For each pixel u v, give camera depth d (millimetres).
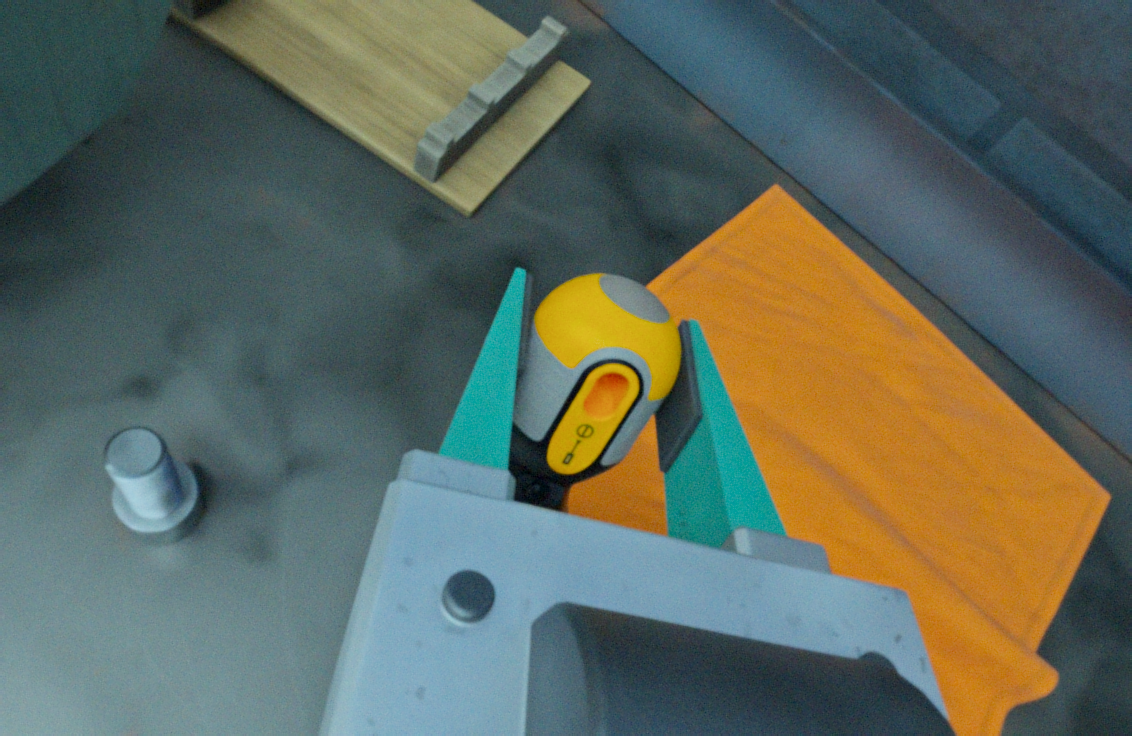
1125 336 454
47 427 322
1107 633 436
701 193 500
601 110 508
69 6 273
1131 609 448
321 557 332
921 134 458
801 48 471
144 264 368
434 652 85
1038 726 396
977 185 455
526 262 434
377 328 389
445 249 422
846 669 81
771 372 449
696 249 475
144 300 360
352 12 470
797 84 486
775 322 467
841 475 425
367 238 411
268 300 378
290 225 401
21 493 308
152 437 270
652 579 101
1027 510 458
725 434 157
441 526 96
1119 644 434
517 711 83
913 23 449
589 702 65
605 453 171
